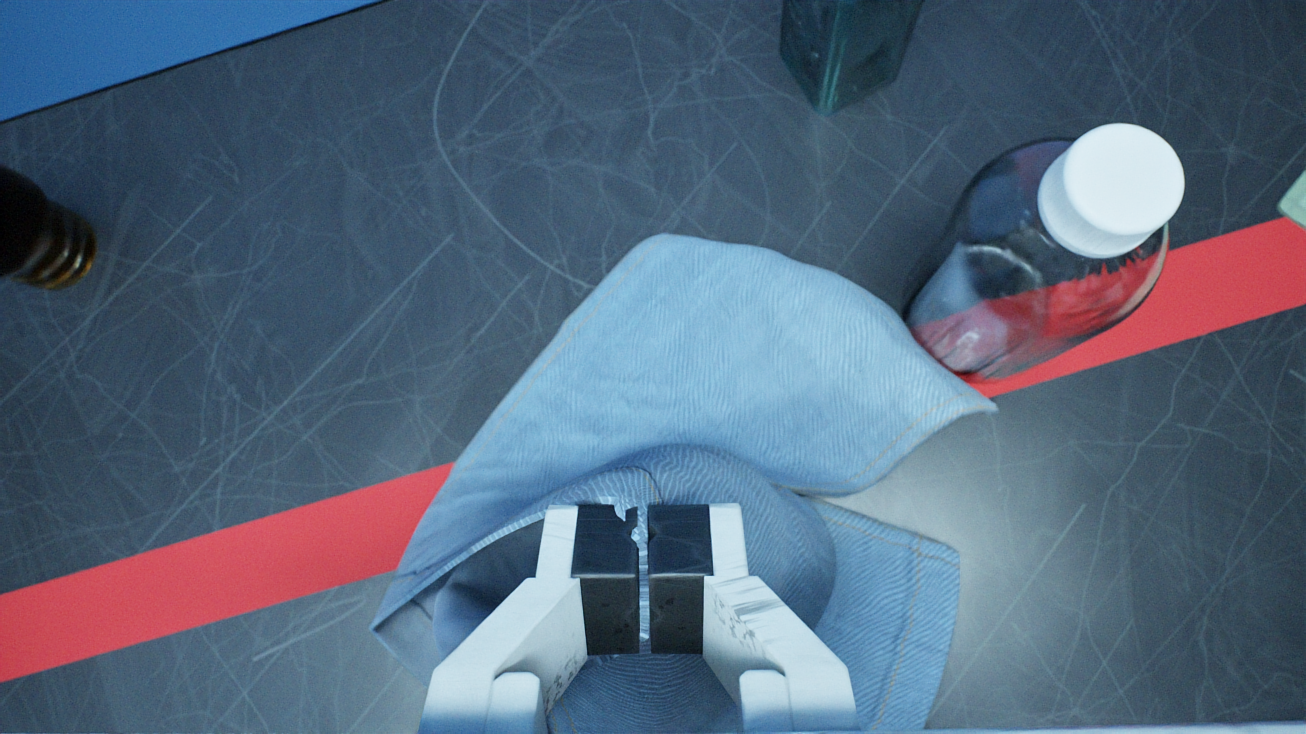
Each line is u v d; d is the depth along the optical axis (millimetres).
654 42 369
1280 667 302
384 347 354
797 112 357
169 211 375
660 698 180
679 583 121
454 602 208
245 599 340
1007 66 352
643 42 369
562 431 335
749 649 113
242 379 357
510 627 112
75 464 357
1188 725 90
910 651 312
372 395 351
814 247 346
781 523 227
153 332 365
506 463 328
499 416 341
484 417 345
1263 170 335
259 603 339
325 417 351
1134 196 202
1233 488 314
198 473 352
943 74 354
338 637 334
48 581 349
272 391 355
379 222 365
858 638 314
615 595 123
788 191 351
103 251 375
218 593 341
